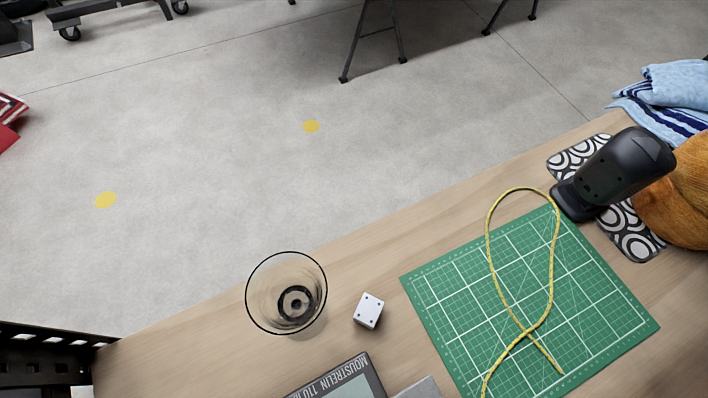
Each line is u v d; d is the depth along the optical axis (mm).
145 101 1778
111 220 1446
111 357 417
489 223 530
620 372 435
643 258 509
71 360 390
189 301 1300
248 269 1371
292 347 432
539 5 2366
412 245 507
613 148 443
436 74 1978
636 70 2076
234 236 1436
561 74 2028
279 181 1578
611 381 429
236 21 2131
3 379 304
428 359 432
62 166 1564
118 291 1306
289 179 1586
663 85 635
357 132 1741
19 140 1623
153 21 2095
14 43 1931
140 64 1908
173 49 1980
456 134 1764
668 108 643
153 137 1667
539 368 430
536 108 1881
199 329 437
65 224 1428
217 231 1444
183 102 1786
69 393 381
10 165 1555
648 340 456
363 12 1612
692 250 523
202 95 1816
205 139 1676
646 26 2303
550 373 428
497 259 499
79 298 1287
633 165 427
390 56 2037
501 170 581
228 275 1355
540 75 2015
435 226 524
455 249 504
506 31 2206
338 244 502
